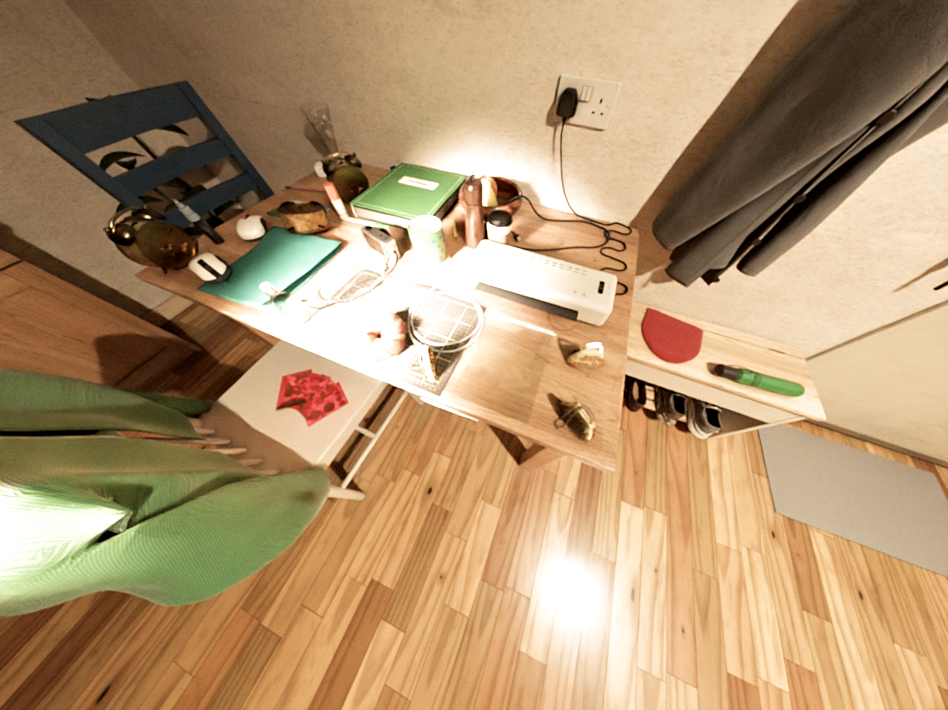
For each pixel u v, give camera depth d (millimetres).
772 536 953
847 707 735
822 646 800
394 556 887
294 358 802
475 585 852
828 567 908
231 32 773
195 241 670
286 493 490
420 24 603
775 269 739
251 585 835
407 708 709
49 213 996
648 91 553
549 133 679
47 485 262
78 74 960
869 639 812
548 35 542
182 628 778
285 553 882
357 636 780
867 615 843
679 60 505
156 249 556
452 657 763
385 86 735
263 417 698
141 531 310
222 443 646
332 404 724
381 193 749
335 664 748
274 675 733
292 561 871
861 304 728
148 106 720
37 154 938
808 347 897
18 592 256
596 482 1034
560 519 961
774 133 454
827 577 893
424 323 541
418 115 764
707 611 836
